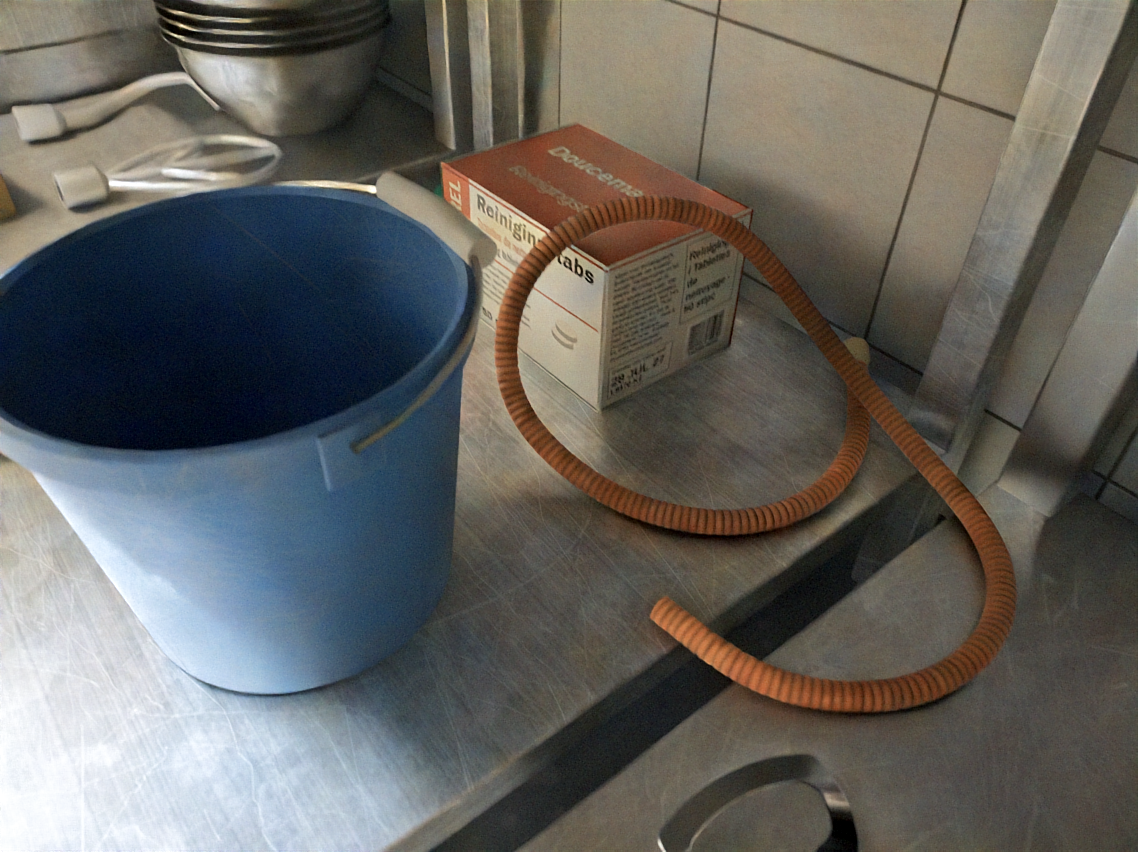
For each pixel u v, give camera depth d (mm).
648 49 768
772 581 528
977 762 437
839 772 432
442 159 967
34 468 334
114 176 863
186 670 463
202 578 378
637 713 677
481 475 585
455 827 431
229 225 485
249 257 498
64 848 398
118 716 448
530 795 626
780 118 686
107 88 1100
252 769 428
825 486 560
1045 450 547
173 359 504
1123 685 472
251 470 327
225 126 1011
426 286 470
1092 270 545
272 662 434
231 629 410
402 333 506
